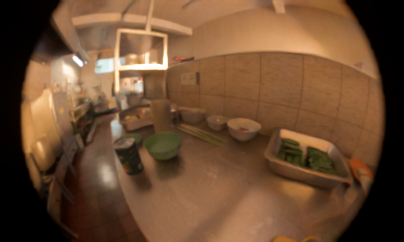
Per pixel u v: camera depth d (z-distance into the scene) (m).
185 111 0.685
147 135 0.481
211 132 0.524
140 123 0.546
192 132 0.497
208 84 0.662
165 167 0.290
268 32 1.796
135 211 0.140
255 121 0.508
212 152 0.369
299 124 0.351
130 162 0.224
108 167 1.106
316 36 0.990
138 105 0.859
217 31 2.725
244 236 0.102
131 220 0.532
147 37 0.770
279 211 0.131
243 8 1.847
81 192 0.510
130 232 0.409
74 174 0.649
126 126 0.485
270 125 0.455
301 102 0.329
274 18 1.522
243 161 0.314
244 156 0.338
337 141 0.207
